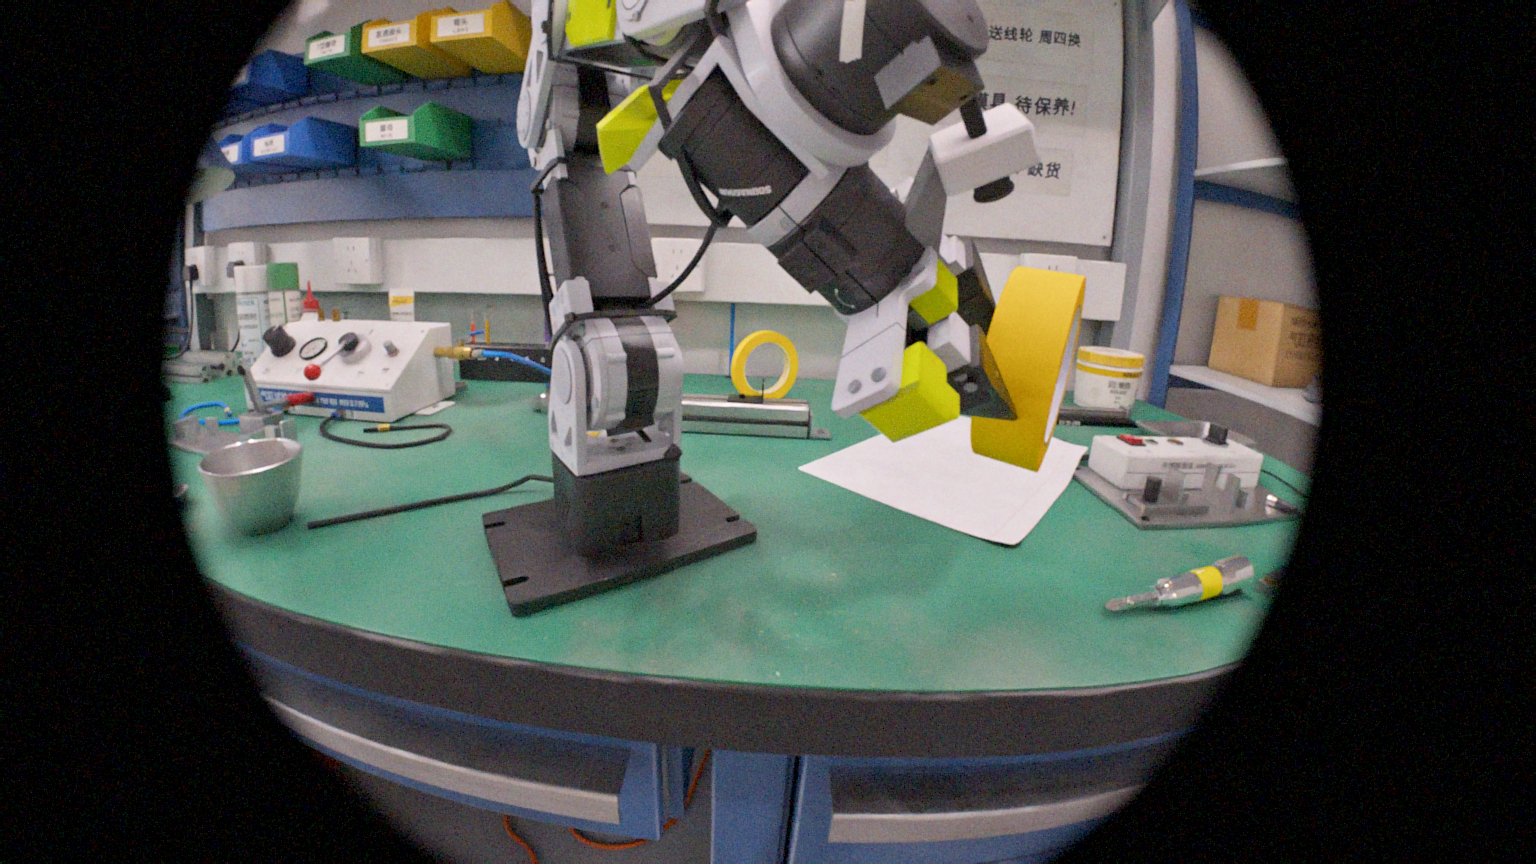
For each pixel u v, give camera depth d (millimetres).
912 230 207
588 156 348
